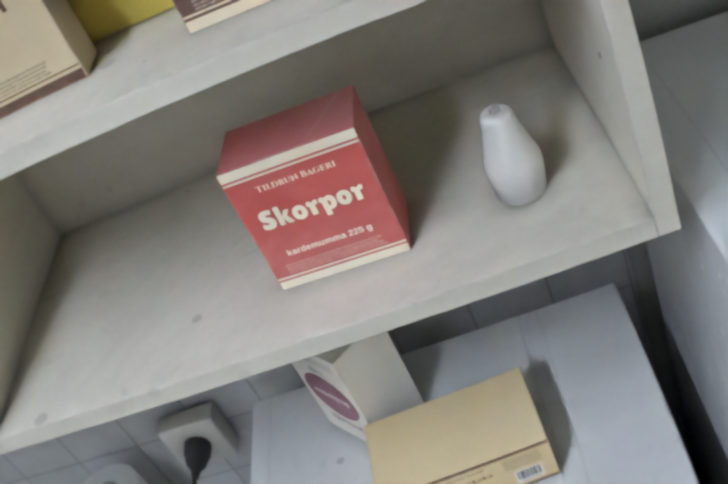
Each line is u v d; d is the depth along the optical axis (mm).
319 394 957
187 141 896
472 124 798
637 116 561
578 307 991
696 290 762
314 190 658
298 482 956
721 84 745
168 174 918
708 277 684
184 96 550
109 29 657
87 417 702
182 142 897
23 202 900
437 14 828
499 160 658
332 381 891
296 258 698
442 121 821
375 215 673
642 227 616
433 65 861
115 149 896
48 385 747
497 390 867
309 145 634
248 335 692
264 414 1059
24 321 827
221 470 1246
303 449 991
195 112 877
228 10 574
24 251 871
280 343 670
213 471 1247
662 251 893
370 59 853
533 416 825
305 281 712
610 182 661
